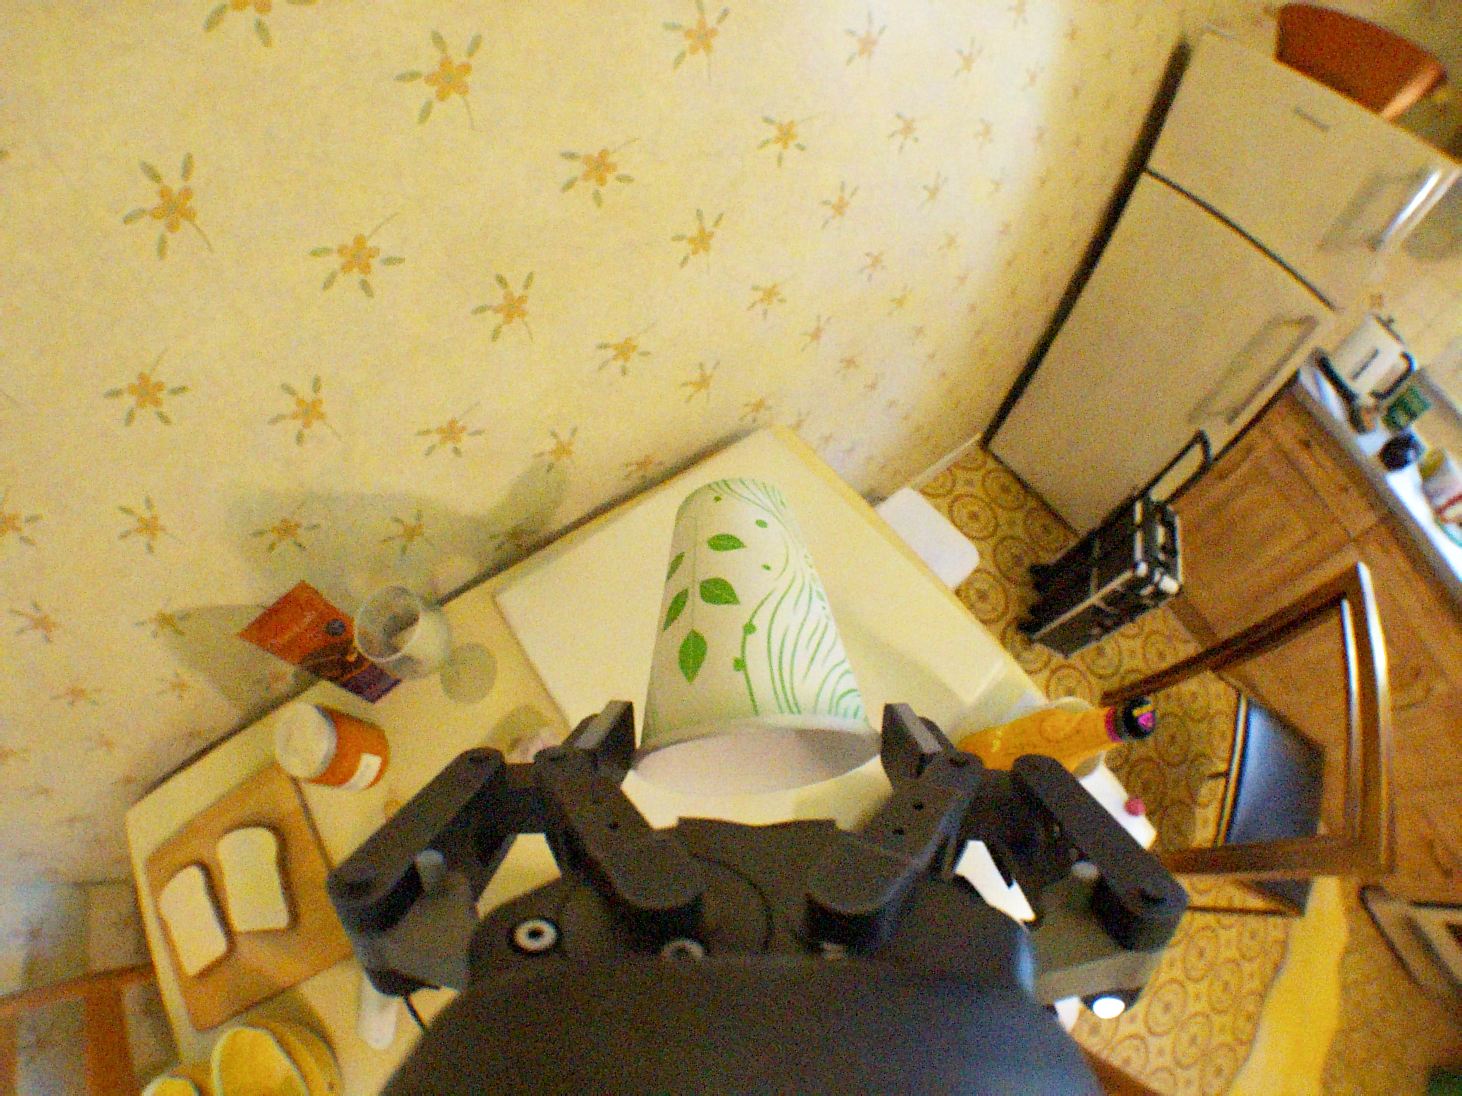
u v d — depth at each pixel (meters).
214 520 0.266
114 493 0.185
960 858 0.090
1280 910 0.468
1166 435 0.988
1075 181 0.679
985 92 0.407
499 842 0.094
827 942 0.051
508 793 0.097
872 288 0.596
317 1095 0.152
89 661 0.213
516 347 0.366
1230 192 0.556
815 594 0.164
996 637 1.253
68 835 0.242
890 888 0.053
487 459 0.431
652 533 0.519
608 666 0.441
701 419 0.595
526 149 0.251
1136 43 0.426
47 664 0.176
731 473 0.565
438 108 0.197
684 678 0.135
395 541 0.422
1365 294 0.586
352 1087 0.192
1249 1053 0.449
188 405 0.205
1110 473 1.196
